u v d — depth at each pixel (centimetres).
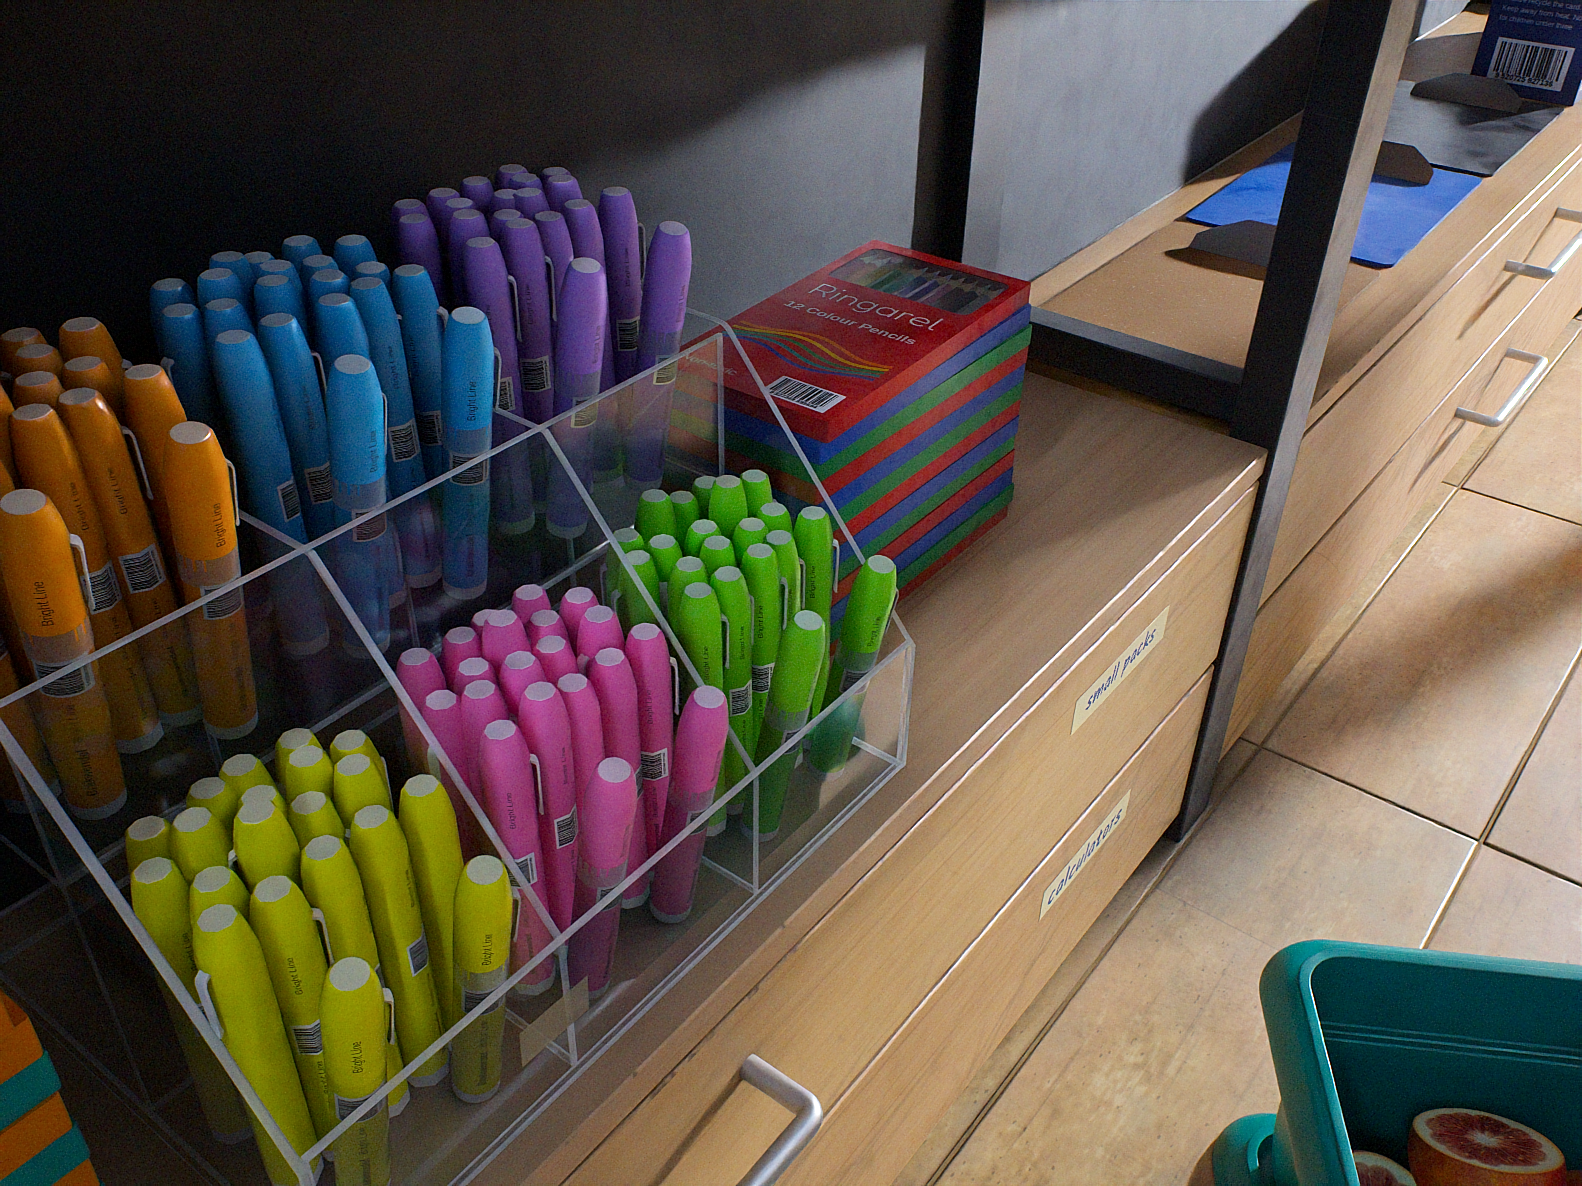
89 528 41.0
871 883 59.7
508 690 46.7
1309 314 79.7
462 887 40.0
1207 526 80.5
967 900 70.8
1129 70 105.2
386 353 47.4
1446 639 125.7
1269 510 88.8
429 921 45.1
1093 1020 91.7
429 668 47.5
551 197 54.3
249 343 43.2
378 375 47.7
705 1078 53.5
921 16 81.1
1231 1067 89.1
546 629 49.2
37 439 39.1
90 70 45.4
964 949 74.2
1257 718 116.4
